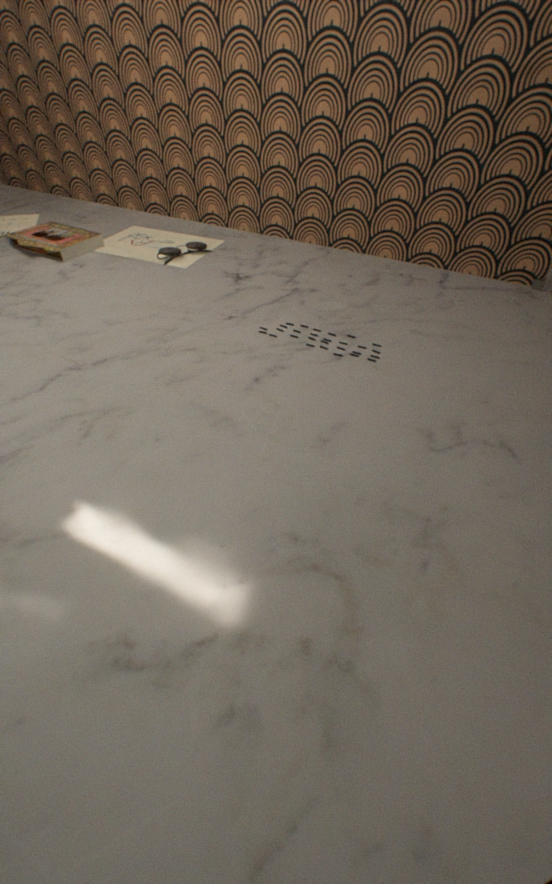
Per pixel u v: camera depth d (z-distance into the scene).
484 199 0.816
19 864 0.228
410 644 0.324
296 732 0.279
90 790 0.255
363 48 0.756
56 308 0.732
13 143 1.270
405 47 0.729
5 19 1.027
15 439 0.481
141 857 0.234
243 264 0.917
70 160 1.213
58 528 0.393
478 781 0.264
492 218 0.830
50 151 1.225
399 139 0.817
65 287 0.800
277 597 0.349
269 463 0.465
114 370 0.593
